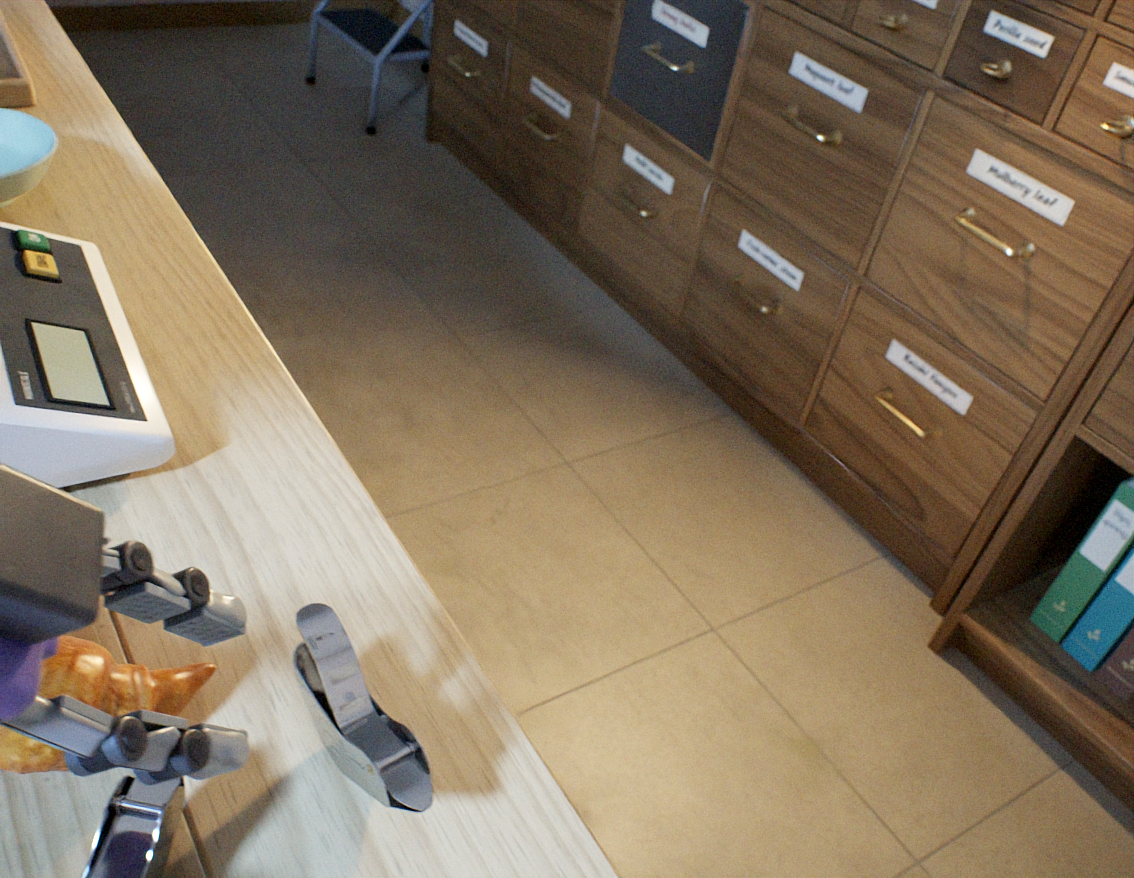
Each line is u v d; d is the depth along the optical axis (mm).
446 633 474
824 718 1538
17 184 678
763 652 1622
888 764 1490
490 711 444
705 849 1344
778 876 1329
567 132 2325
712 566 1757
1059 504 1517
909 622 1719
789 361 1897
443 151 2907
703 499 1890
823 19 1632
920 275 1599
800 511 1903
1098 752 1505
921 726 1552
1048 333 1439
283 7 3499
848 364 1774
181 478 528
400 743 394
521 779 420
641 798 1389
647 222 2157
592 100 2214
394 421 1940
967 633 1660
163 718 295
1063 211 1375
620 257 2271
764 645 1634
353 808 400
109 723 276
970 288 1528
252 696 433
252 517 513
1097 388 1318
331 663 400
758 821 1387
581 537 1767
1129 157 1284
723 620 1663
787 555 1805
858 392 1771
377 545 511
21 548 224
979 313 1526
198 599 326
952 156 1498
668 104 2003
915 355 1646
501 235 2569
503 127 2560
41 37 951
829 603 1727
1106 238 1335
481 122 2646
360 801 403
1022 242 1438
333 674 400
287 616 468
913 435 1691
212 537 499
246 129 2837
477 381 2076
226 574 482
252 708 428
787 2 1682
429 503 1780
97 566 244
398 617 477
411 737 390
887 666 1636
